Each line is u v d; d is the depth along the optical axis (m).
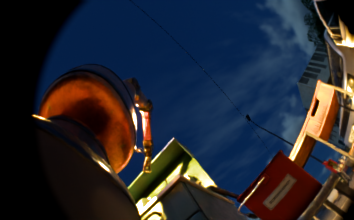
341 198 2.197
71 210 0.057
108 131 0.356
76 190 0.076
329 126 1.081
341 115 1.839
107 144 0.364
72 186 0.075
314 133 1.009
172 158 1.390
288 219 0.316
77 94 0.284
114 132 0.366
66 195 0.063
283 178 0.406
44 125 0.088
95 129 0.335
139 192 1.345
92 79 0.308
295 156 1.115
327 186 0.274
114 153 0.383
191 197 0.500
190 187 0.579
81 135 0.197
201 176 1.134
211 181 1.051
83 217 0.062
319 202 0.264
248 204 0.420
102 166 0.134
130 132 0.407
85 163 0.111
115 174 0.156
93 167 0.119
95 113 0.324
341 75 1.894
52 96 0.245
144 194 1.379
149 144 1.131
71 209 0.058
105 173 0.131
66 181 0.072
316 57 11.492
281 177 0.412
